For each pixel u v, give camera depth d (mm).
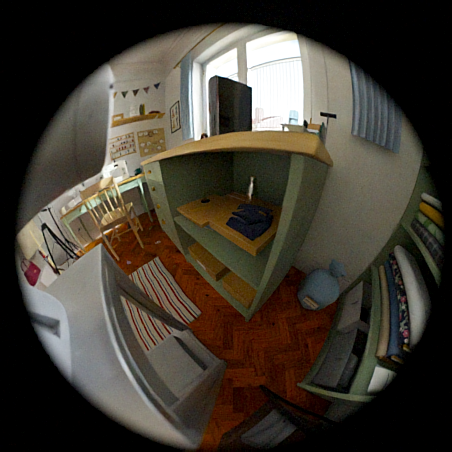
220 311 749
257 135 138
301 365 407
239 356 511
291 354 480
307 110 418
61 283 75
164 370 281
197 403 59
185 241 952
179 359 336
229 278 716
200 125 1069
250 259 500
